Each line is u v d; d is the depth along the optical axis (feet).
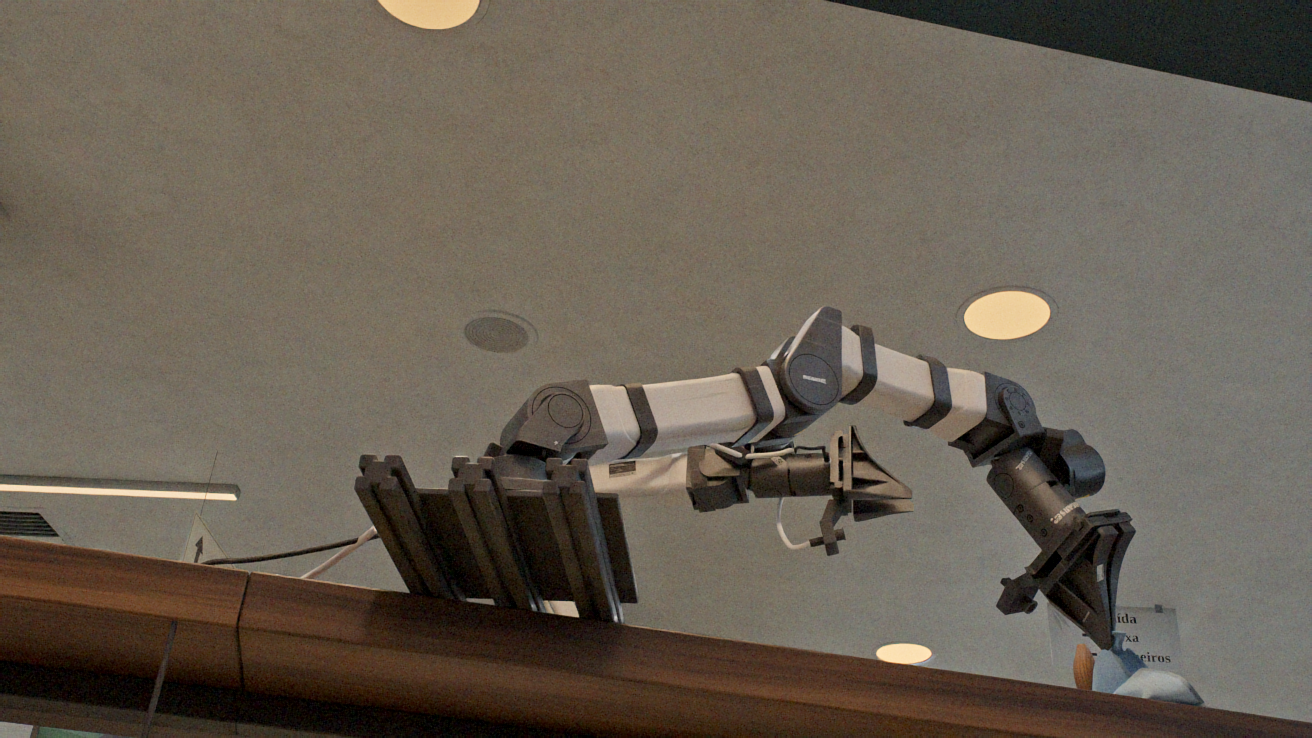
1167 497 14.557
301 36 9.754
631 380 13.288
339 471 15.255
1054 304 11.803
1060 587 4.573
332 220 11.493
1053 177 10.484
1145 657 16.476
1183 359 12.403
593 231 11.391
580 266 11.806
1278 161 10.189
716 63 9.711
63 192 11.415
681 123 10.245
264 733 4.041
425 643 3.698
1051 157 10.300
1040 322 12.050
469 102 10.203
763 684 3.841
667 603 17.746
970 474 14.411
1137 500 14.653
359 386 13.704
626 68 9.808
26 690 3.903
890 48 9.490
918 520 15.360
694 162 10.598
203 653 3.793
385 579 17.671
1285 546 15.321
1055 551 4.557
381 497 3.337
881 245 11.304
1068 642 16.605
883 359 4.590
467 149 10.640
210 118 10.536
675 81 9.885
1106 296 11.691
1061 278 11.522
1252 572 15.917
